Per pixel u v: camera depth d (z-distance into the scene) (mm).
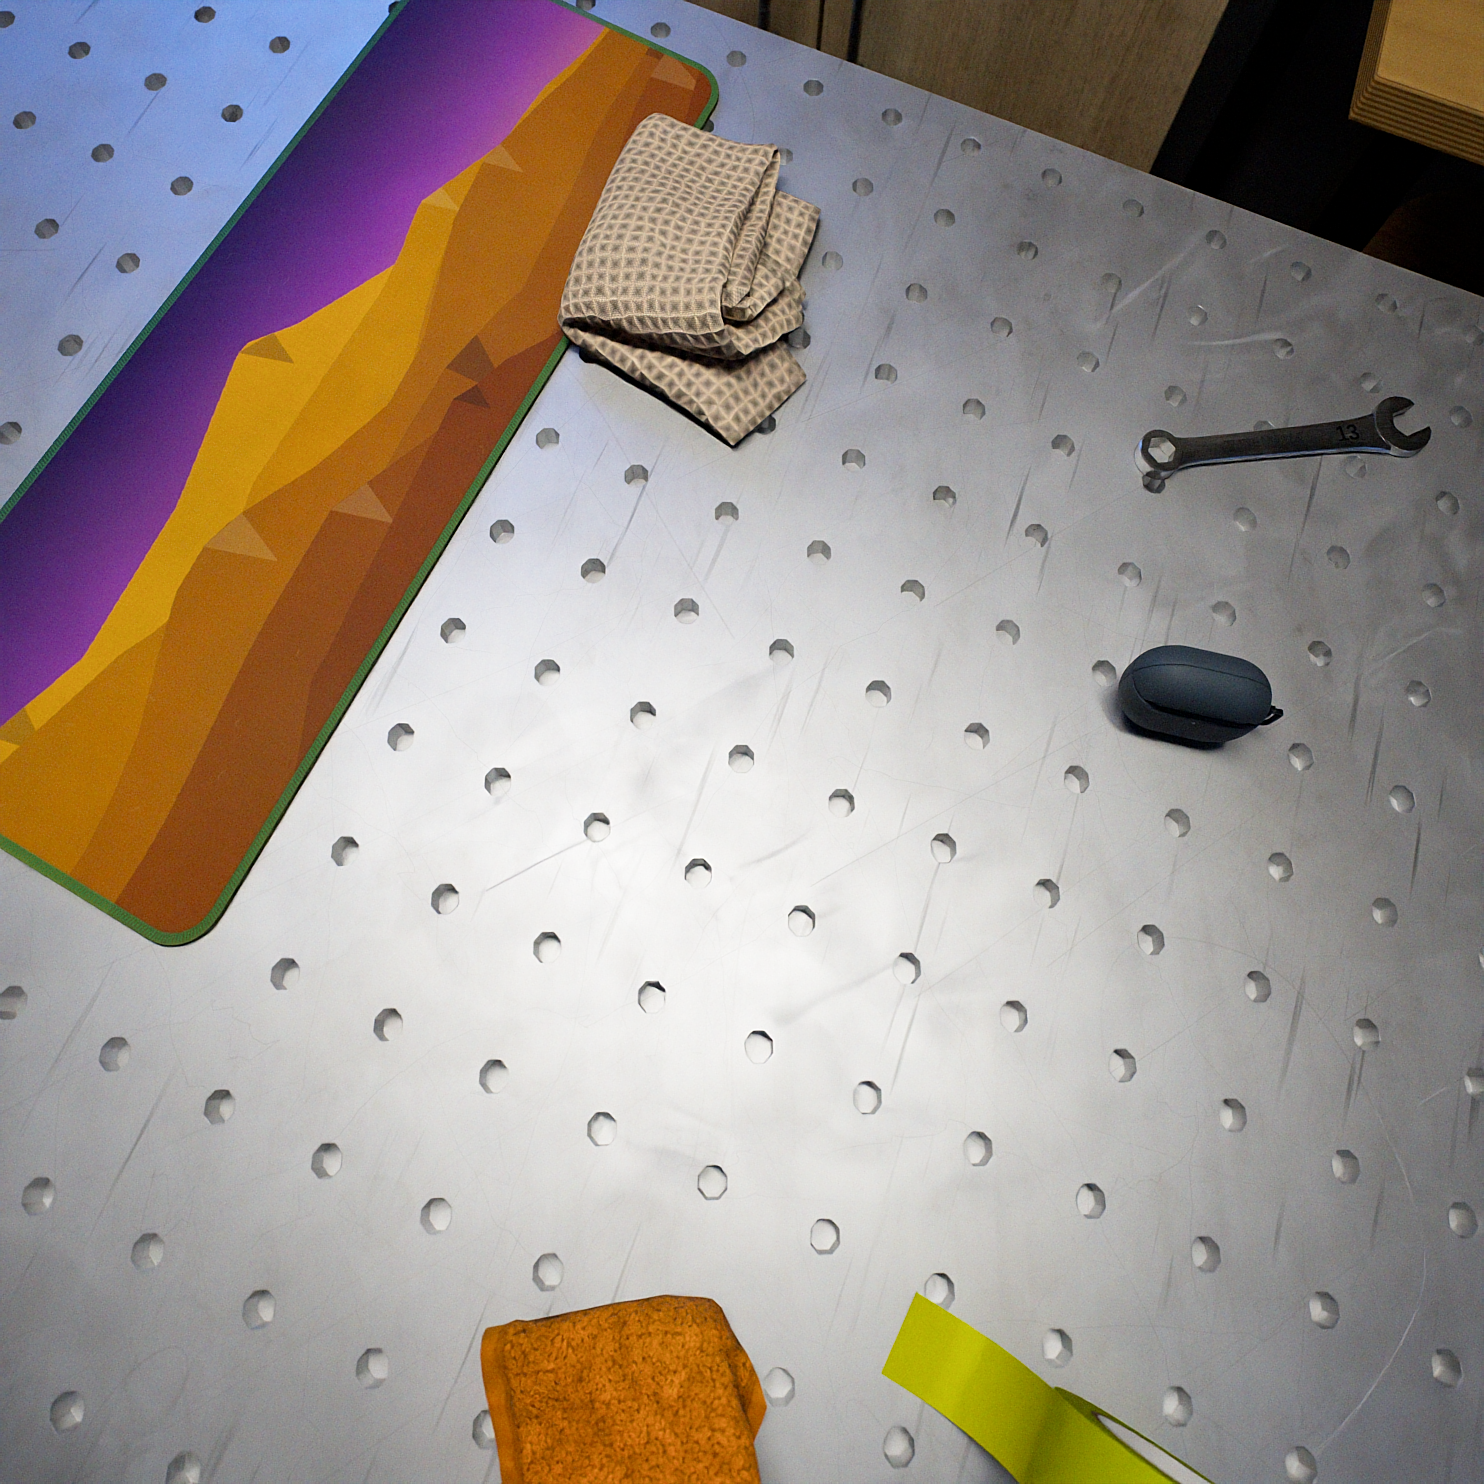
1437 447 491
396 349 480
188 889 399
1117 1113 390
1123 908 415
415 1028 389
